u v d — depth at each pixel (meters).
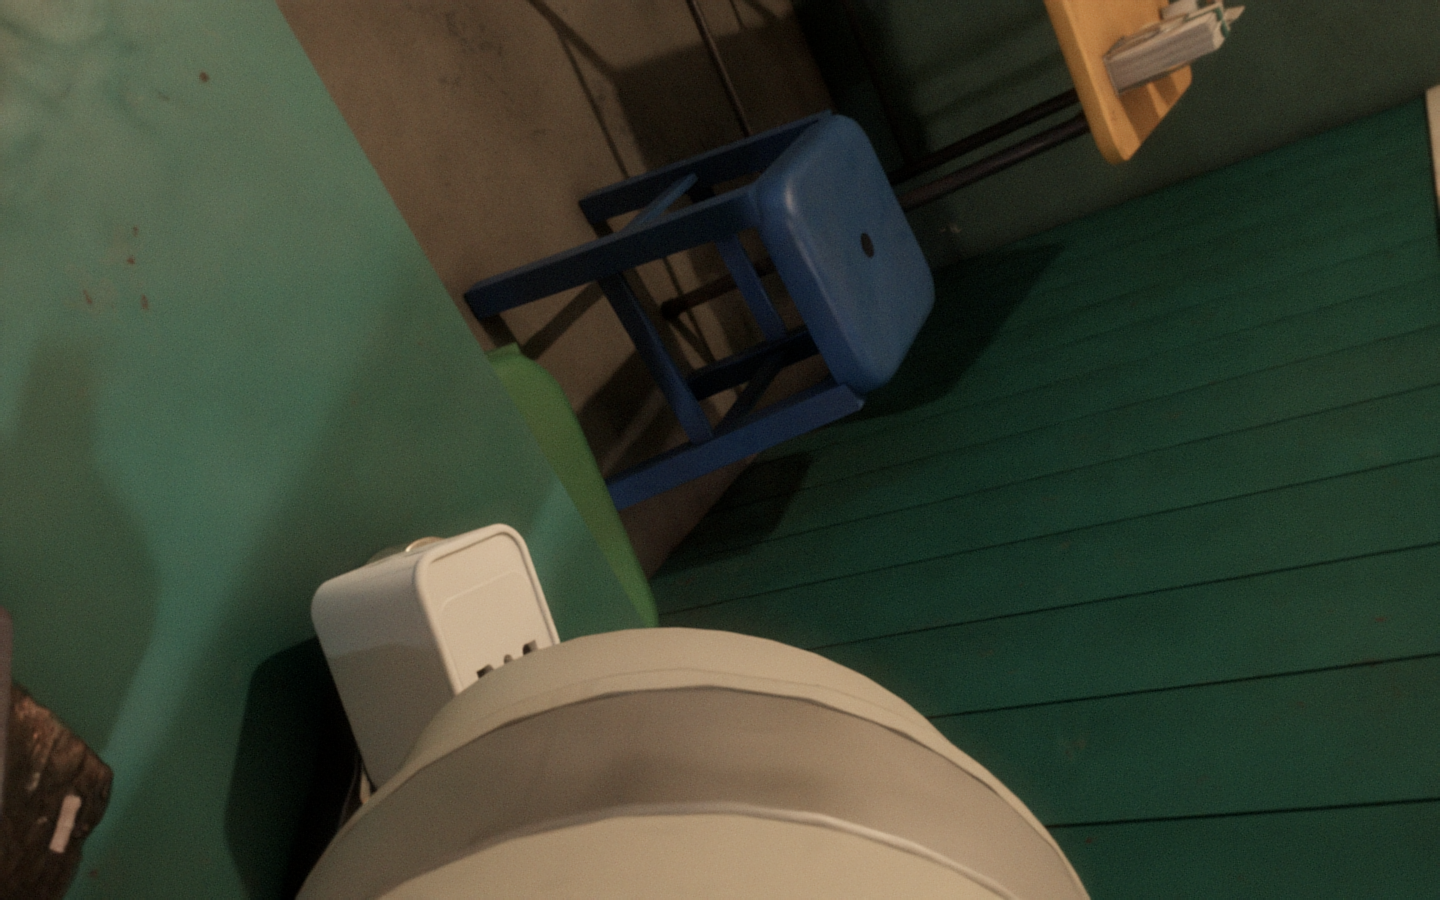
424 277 0.517
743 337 2.092
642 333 1.528
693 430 1.581
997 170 1.622
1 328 0.372
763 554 1.619
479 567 0.399
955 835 0.088
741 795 0.084
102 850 0.360
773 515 1.736
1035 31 2.371
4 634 0.314
